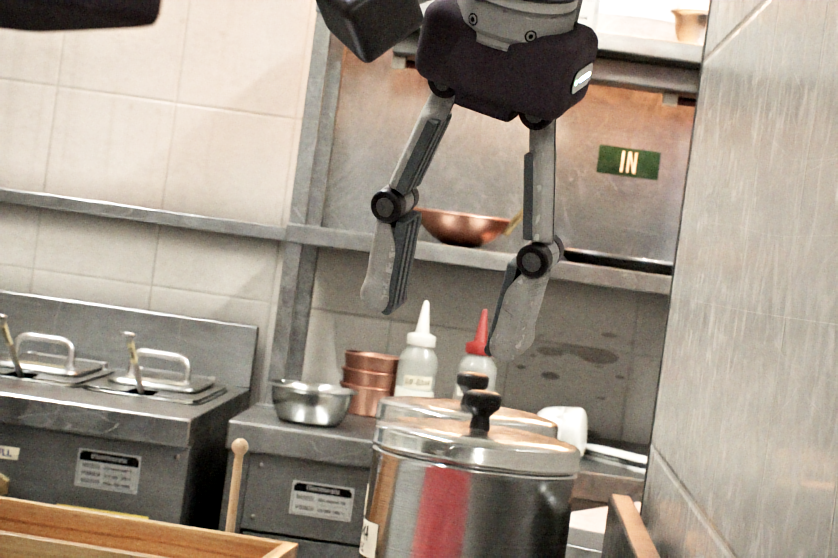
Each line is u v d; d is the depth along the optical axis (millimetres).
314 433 2810
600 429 3391
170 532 1469
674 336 1553
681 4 3344
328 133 3328
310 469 2830
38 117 3428
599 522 2292
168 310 3421
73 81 3426
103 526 1475
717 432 1178
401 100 3366
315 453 2809
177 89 3418
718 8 1556
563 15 682
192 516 2891
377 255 735
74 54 3425
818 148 928
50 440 2776
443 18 686
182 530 1468
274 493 2832
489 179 3360
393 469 1279
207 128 3416
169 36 3418
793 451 880
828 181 885
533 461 1262
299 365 3332
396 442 1277
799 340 907
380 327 3405
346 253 3407
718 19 1543
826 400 812
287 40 3410
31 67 3428
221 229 3376
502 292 719
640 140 3349
